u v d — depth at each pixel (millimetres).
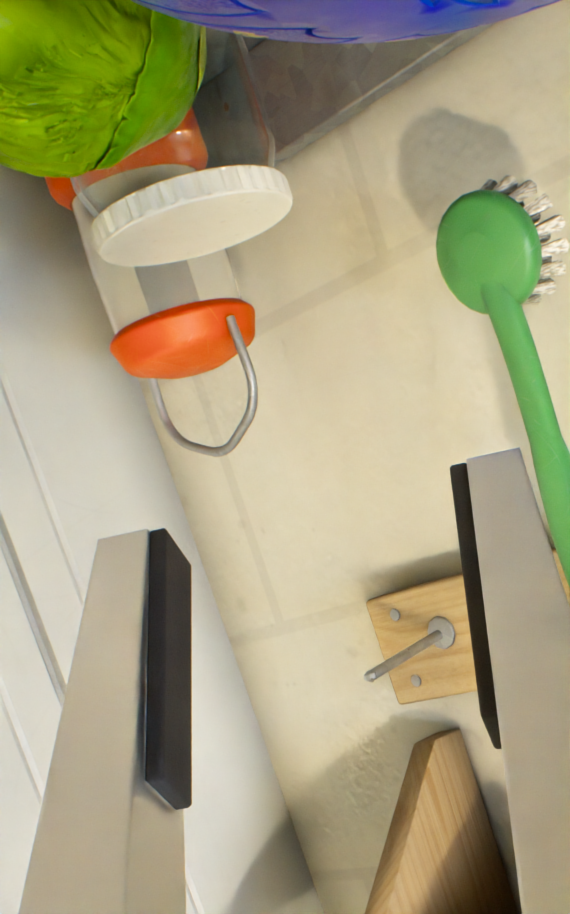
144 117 478
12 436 855
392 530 834
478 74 684
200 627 956
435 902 816
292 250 805
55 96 445
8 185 872
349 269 782
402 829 810
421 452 796
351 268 781
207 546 952
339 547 869
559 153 671
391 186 742
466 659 799
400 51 687
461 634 794
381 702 895
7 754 828
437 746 832
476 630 126
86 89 448
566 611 123
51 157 466
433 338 761
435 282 747
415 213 739
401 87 716
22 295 871
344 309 795
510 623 123
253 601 942
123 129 476
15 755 833
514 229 598
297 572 902
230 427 894
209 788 947
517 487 132
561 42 649
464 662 801
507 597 125
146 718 129
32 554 857
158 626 134
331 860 990
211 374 887
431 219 733
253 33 384
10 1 412
